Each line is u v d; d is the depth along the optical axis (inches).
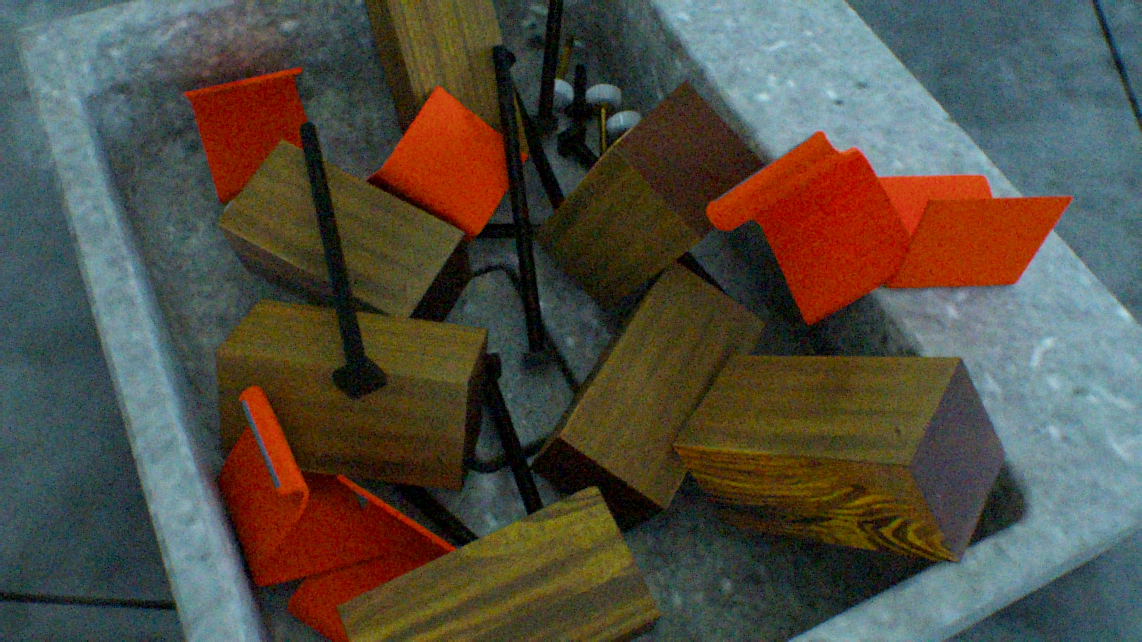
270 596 18.65
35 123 26.90
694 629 19.04
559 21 24.57
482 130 22.20
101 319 17.33
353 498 19.74
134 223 22.32
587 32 26.25
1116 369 18.10
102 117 22.08
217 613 14.76
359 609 15.97
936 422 15.31
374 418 18.29
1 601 20.09
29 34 20.93
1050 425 17.38
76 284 24.24
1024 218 17.23
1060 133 29.14
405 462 18.65
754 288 22.91
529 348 21.81
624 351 19.13
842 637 15.15
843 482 15.95
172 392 16.87
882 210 18.75
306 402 18.28
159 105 23.26
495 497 20.51
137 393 16.61
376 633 15.82
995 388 17.72
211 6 21.81
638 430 18.55
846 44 22.35
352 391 17.57
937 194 19.40
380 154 25.01
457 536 19.29
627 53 24.82
